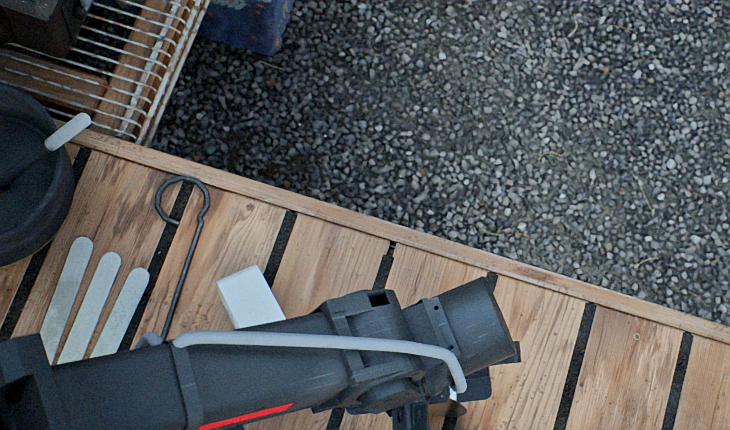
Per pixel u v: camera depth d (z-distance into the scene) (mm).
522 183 2121
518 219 2097
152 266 1149
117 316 1126
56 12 1132
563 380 1183
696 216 2160
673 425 1188
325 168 2063
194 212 1172
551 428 1166
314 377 819
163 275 1148
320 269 1176
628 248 2114
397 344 851
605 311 1213
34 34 1160
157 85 1244
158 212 1163
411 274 1190
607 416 1179
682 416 1192
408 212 2067
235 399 778
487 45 2193
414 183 2081
